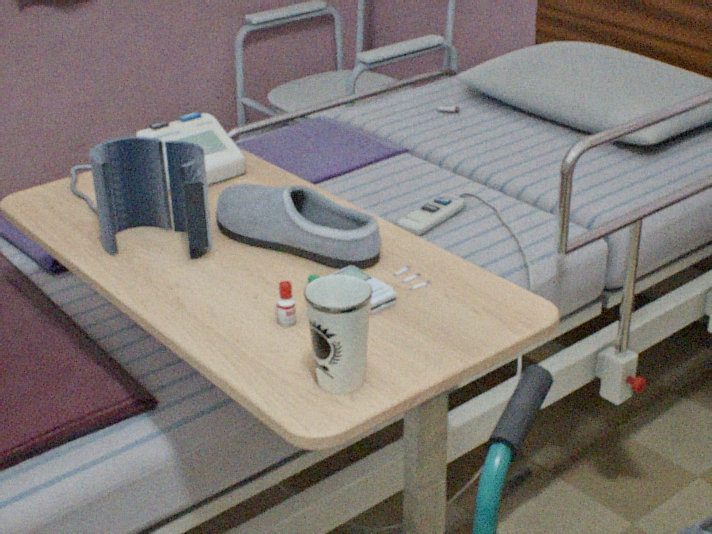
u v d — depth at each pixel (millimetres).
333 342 1111
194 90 3235
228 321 1288
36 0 2816
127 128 3132
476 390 2626
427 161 2311
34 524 1325
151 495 1433
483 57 3225
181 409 1488
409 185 2151
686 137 2355
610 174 2182
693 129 2397
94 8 2930
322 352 1124
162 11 3068
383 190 2131
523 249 1871
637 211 1833
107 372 1528
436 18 3331
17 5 2787
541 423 2503
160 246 1467
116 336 1661
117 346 1635
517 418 1050
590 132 2347
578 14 2823
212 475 1494
